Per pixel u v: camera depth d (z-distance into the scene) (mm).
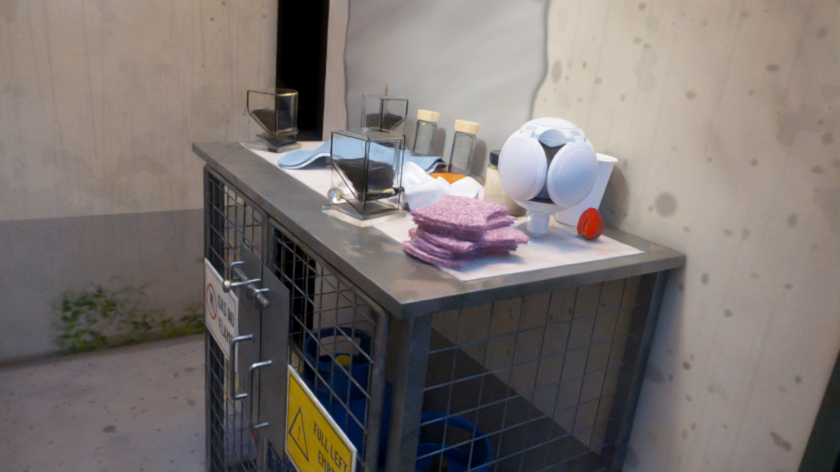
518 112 1176
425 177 1031
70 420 1809
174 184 2148
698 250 888
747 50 805
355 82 1714
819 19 731
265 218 1016
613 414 1007
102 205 2045
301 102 2044
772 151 789
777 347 805
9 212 1908
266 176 1105
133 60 1961
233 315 1196
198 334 2365
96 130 1966
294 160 1217
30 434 1734
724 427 878
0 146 1843
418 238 775
